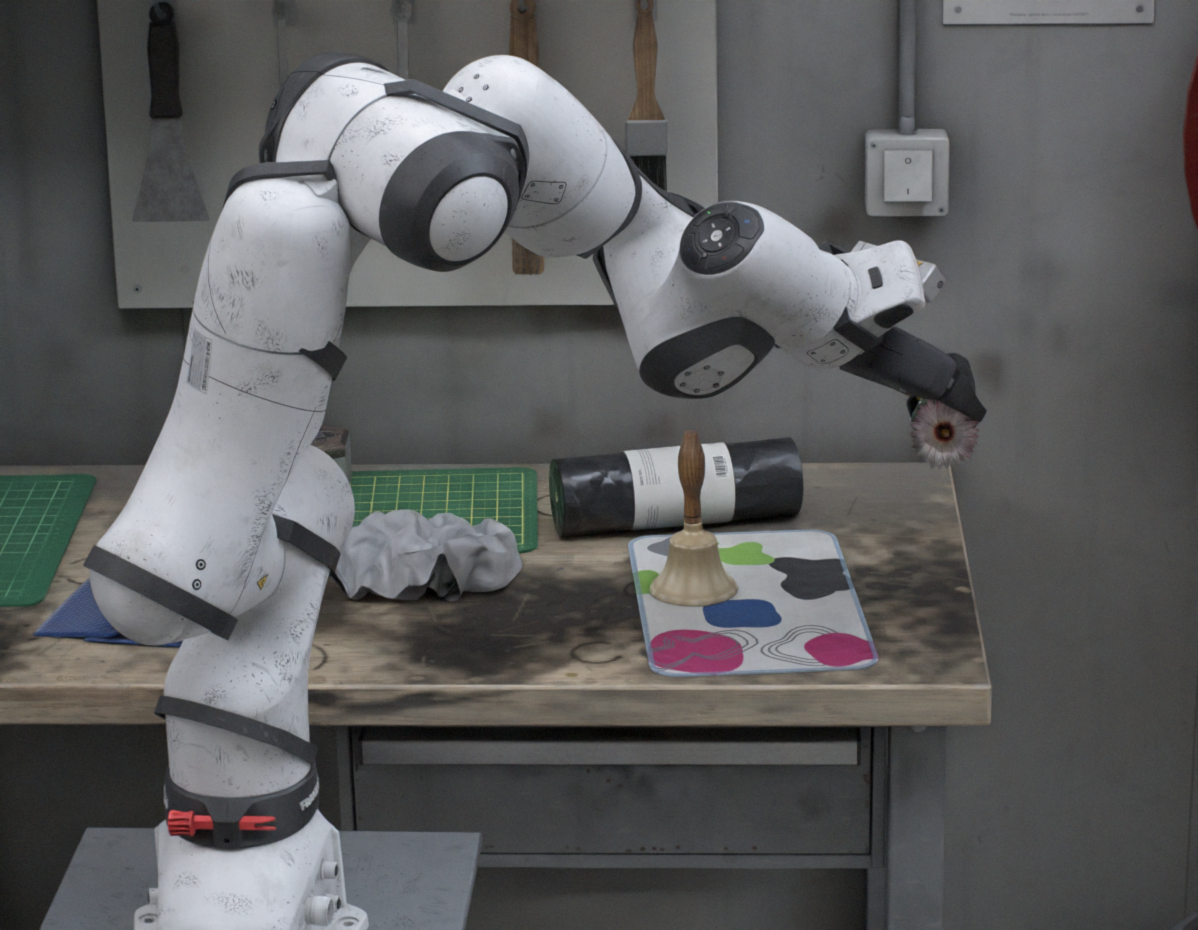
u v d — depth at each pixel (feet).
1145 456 10.725
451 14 10.255
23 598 9.728
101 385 10.821
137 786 11.342
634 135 10.238
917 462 10.753
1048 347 10.610
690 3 10.204
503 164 7.349
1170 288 10.518
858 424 10.737
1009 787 11.173
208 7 10.286
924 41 10.275
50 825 11.414
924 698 8.992
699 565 9.573
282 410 7.482
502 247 10.517
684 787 9.411
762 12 10.269
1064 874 11.280
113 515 10.433
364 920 8.152
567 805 9.450
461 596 9.695
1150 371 10.621
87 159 10.550
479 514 10.341
